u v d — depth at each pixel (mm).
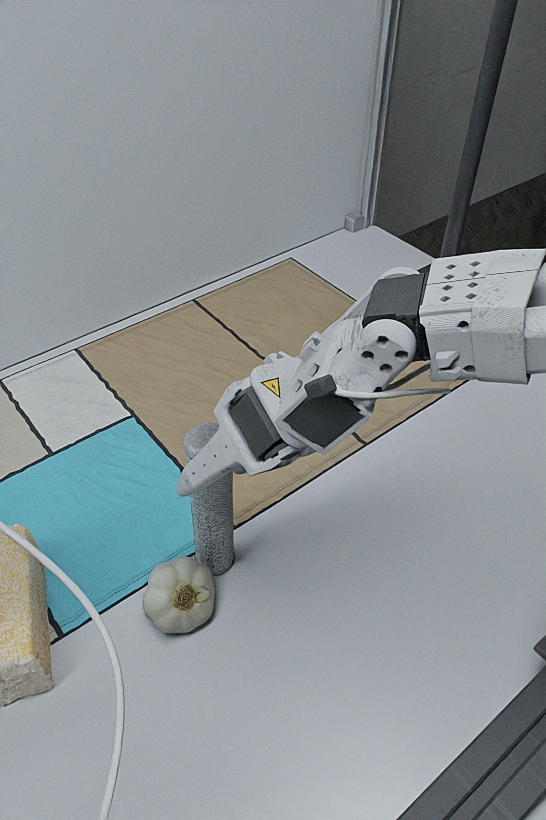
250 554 475
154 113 571
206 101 597
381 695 403
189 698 401
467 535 488
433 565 470
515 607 446
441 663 417
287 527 493
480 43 1073
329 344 291
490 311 237
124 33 516
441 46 1021
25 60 482
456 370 257
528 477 530
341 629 434
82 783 366
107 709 395
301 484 522
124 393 598
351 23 651
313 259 768
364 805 359
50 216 564
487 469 535
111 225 608
